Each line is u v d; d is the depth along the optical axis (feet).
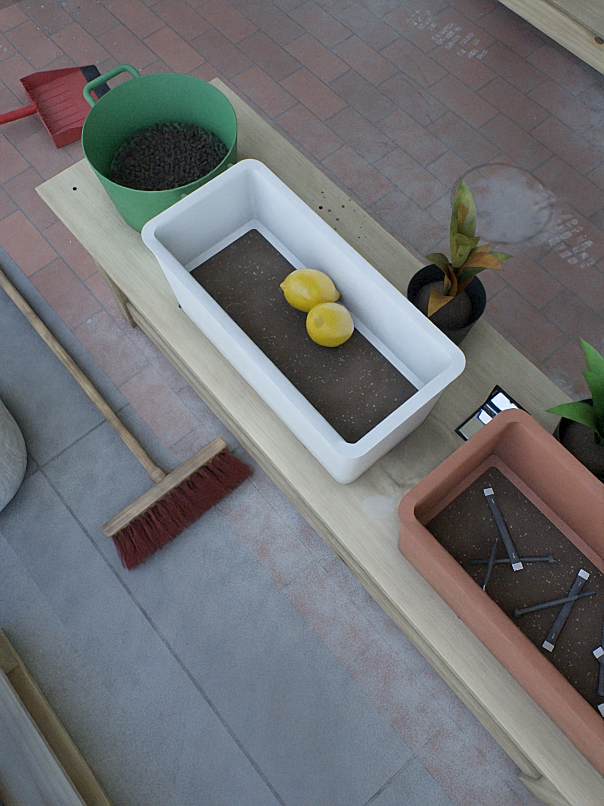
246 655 4.408
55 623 4.502
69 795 3.710
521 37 6.555
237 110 4.238
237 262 3.444
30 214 5.813
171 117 3.912
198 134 3.890
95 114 3.630
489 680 2.940
